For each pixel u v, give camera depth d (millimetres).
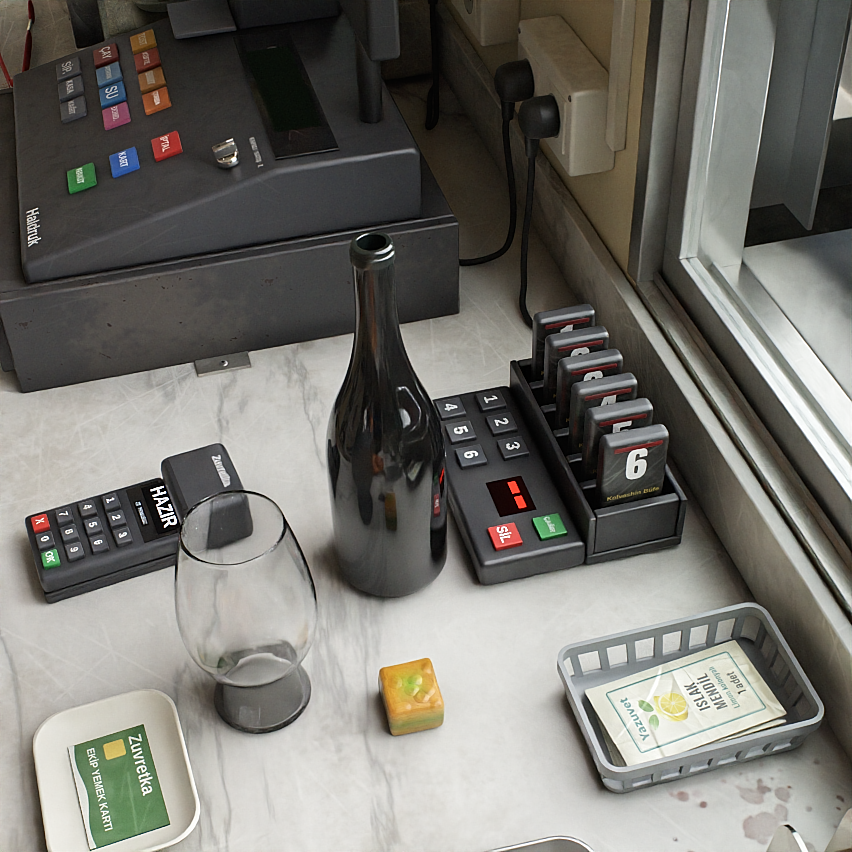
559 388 1045
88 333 1172
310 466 1115
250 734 913
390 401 888
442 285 1241
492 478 1055
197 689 944
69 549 1006
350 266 1200
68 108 1303
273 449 1132
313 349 1235
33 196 1206
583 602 995
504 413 1108
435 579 1016
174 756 891
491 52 1466
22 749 908
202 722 922
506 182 1448
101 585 1015
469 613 990
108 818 860
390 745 904
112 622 992
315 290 1207
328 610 996
